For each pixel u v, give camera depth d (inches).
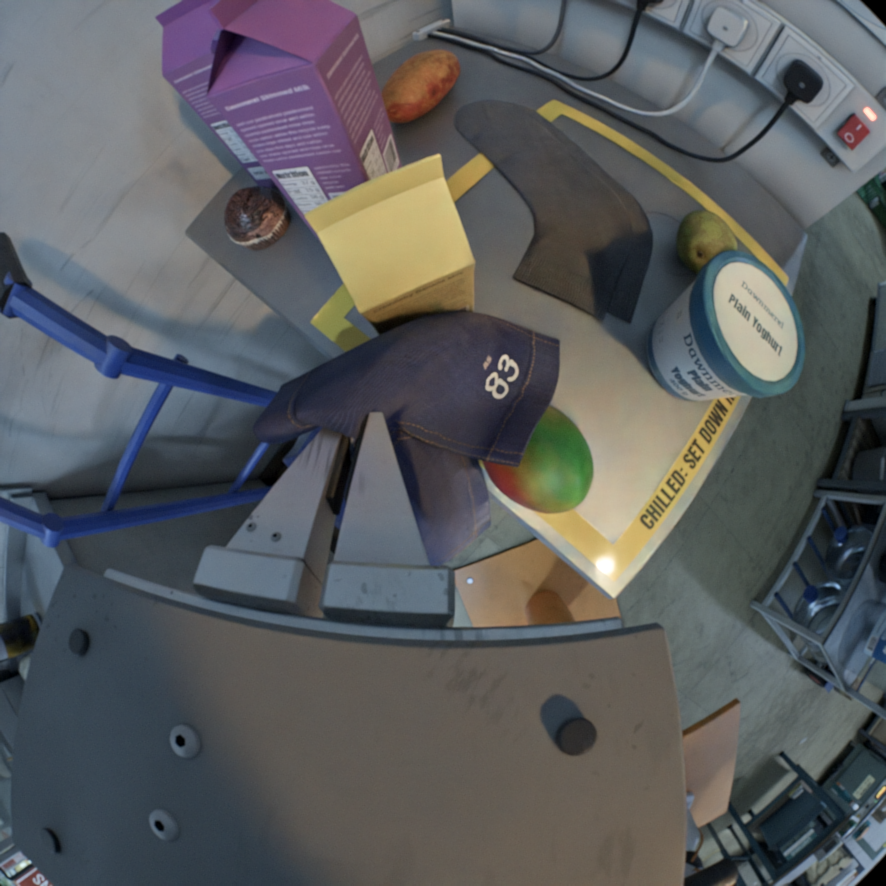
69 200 7.20
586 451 7.03
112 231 10.25
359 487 3.34
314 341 11.13
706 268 5.94
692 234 7.93
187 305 17.72
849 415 32.77
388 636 2.36
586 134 10.16
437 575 2.55
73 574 1.99
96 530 10.47
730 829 28.58
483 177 10.62
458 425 7.76
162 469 25.25
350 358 5.51
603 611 40.29
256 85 3.94
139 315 14.99
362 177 7.13
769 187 8.90
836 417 35.26
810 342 36.59
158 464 24.41
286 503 3.19
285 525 3.00
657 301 9.71
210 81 3.62
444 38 11.01
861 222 31.62
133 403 18.46
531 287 10.28
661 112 8.81
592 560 9.70
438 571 2.57
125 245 11.41
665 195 9.69
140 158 8.78
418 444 7.96
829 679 22.02
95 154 6.77
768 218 8.91
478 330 7.08
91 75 3.74
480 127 10.55
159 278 14.63
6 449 10.15
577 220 9.93
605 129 10.01
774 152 7.09
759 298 5.73
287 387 6.46
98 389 15.13
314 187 7.56
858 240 32.48
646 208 9.80
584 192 9.92
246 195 9.47
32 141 3.75
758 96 5.33
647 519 9.51
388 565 2.65
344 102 5.05
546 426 7.14
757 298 5.74
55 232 7.56
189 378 11.14
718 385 6.92
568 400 10.02
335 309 11.04
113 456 19.13
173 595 2.47
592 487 9.83
